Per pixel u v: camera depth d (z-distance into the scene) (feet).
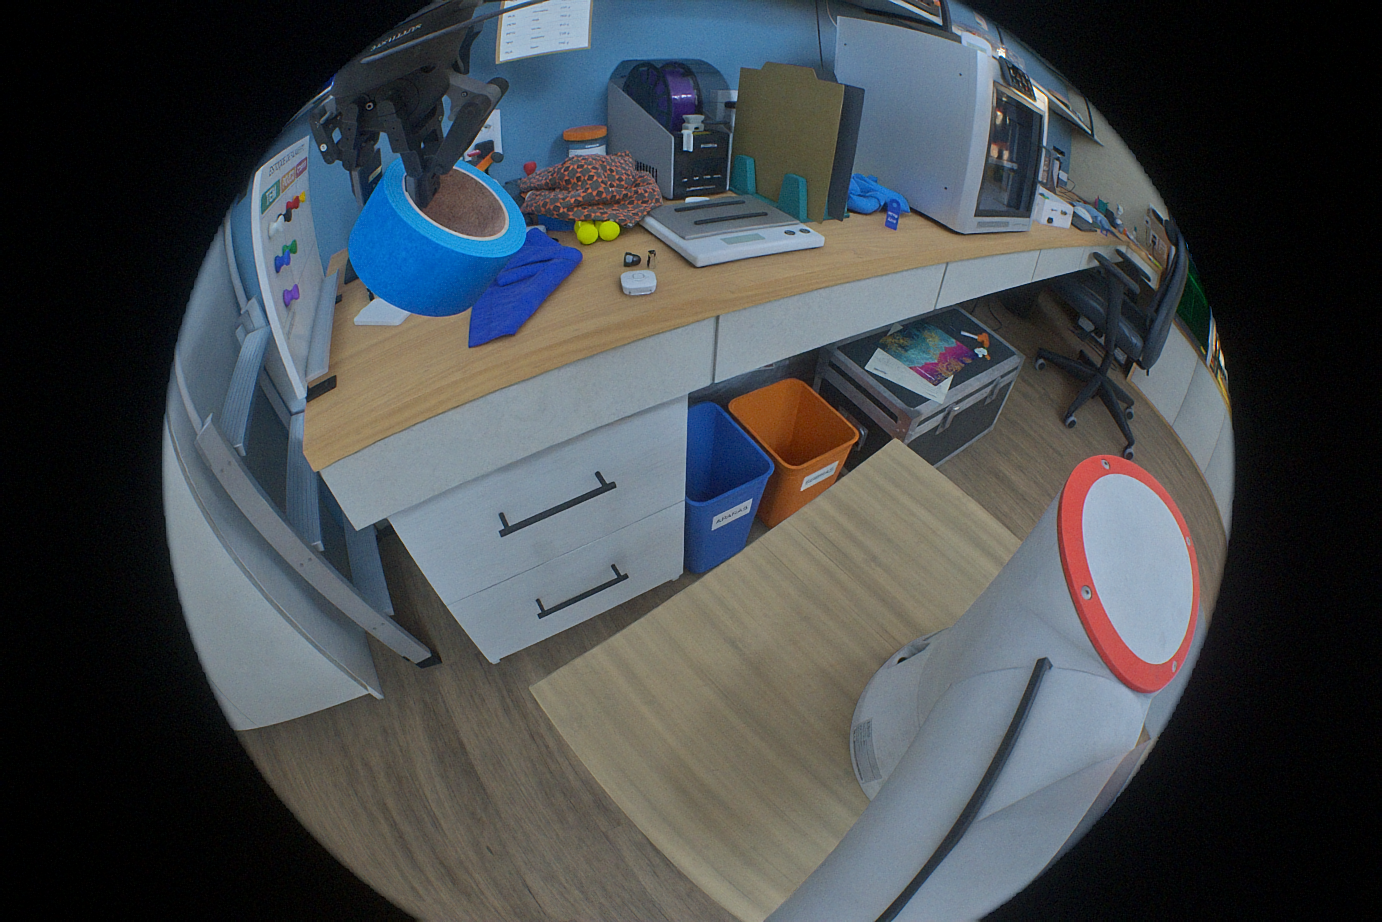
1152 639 0.356
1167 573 0.415
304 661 2.279
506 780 2.834
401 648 3.017
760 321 2.220
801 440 4.542
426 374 1.593
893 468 1.478
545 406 1.896
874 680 0.984
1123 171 5.030
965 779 0.363
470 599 2.720
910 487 1.431
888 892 0.282
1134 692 0.327
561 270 1.965
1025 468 4.967
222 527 1.544
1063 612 0.435
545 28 1.706
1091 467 0.540
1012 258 3.125
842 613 1.164
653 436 2.693
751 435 3.921
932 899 0.232
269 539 1.947
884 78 2.430
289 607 2.151
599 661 1.068
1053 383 6.150
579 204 2.178
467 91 0.511
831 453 3.748
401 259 0.730
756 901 0.694
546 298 1.913
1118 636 0.371
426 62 0.402
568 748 3.062
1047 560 0.489
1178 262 2.811
